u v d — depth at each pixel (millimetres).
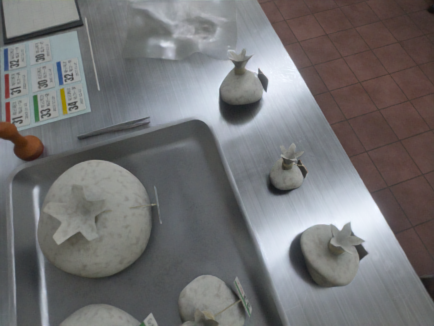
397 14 1861
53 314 366
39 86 519
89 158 437
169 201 431
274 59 557
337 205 435
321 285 369
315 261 356
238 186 446
